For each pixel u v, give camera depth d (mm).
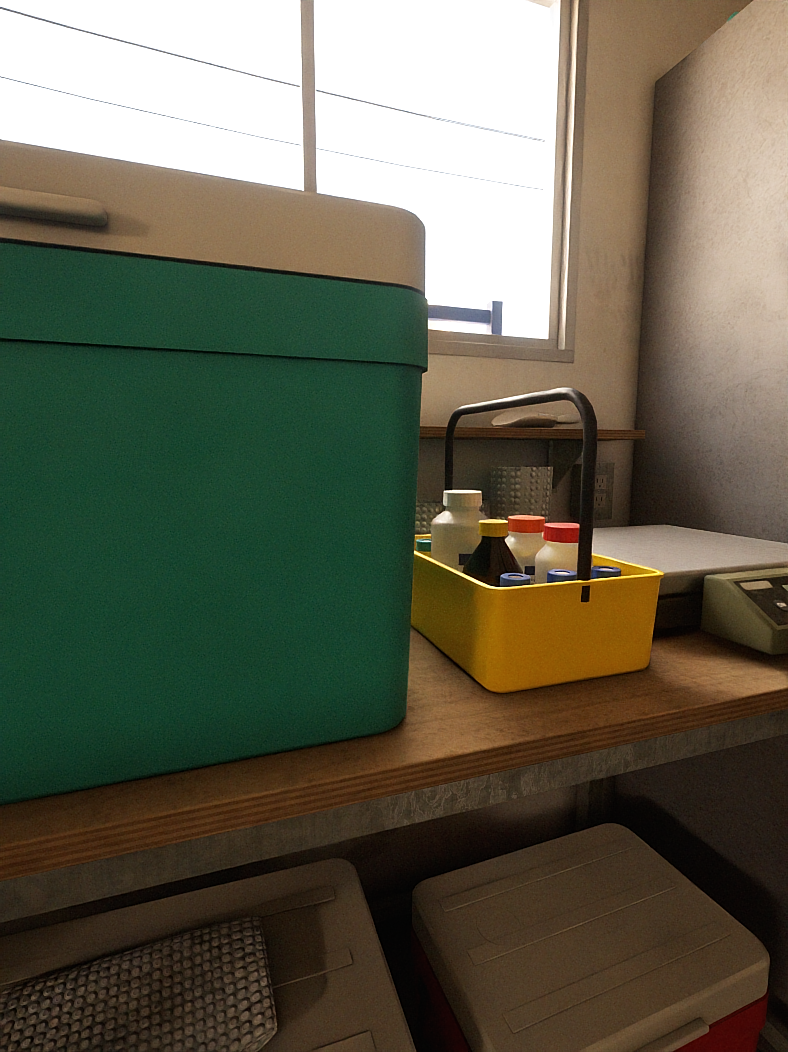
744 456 952
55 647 318
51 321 290
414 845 1143
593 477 468
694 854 1089
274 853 369
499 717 434
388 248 351
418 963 834
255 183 320
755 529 938
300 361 342
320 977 670
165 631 338
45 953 702
